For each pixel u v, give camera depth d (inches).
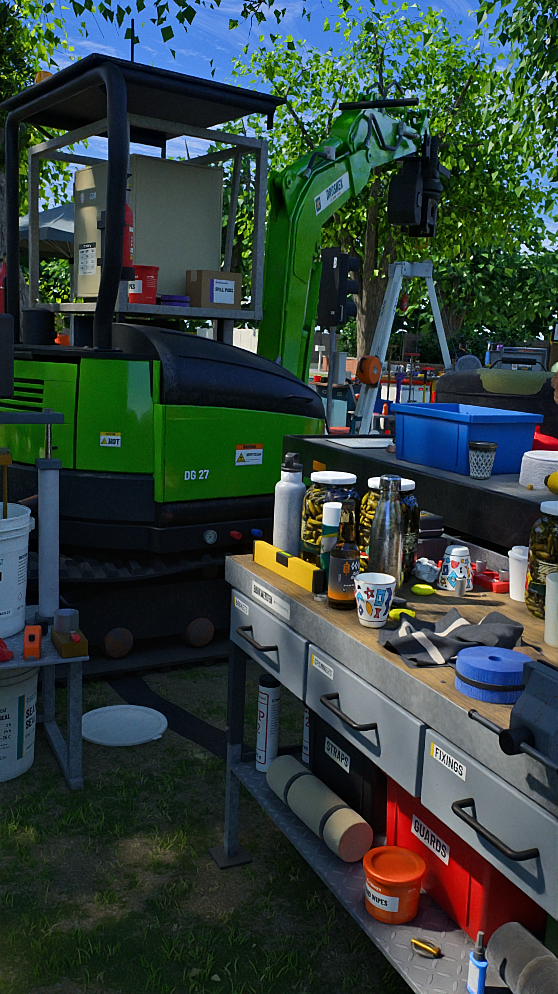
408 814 70.67
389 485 72.40
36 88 146.20
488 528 84.92
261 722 86.63
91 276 170.37
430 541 86.08
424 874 65.57
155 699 129.67
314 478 79.81
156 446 132.50
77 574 131.29
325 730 83.03
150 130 172.24
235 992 71.48
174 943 77.03
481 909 62.55
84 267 172.61
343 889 69.16
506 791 48.66
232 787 89.32
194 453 134.76
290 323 186.51
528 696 45.02
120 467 133.35
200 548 138.15
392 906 64.91
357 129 209.90
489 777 49.98
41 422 103.77
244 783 85.44
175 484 133.79
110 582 140.12
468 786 51.77
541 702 44.20
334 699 66.49
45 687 117.12
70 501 135.25
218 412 136.22
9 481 140.65
